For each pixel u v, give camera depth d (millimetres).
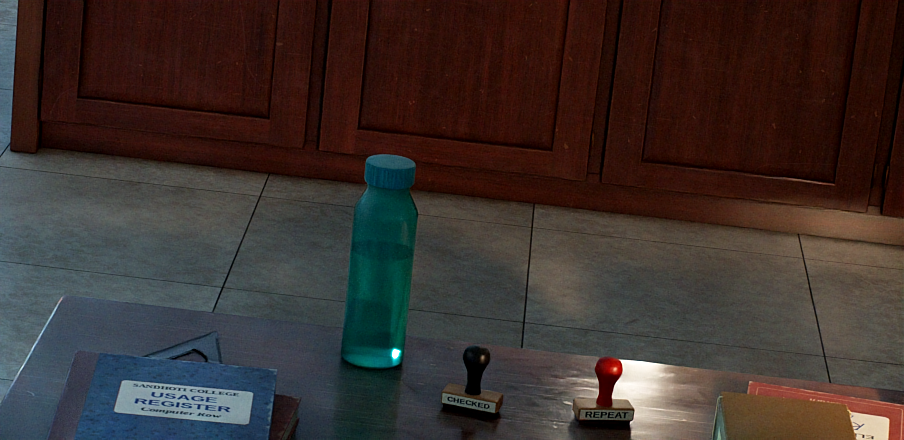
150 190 5754
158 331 2913
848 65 5742
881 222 5911
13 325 4911
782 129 5789
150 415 2566
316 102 5852
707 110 5785
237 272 5315
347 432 2700
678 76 5765
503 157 5845
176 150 5952
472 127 5827
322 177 5952
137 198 5693
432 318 5180
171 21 5791
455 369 2897
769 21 5716
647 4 5721
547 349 5083
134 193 5723
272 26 5787
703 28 5729
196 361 2841
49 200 5620
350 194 5871
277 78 5818
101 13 5794
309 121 5867
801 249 5826
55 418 2533
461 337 5097
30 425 2630
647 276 5549
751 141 5801
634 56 5758
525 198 5941
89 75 5839
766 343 5235
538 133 5823
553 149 5833
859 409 2867
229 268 5333
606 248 5696
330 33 5780
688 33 5734
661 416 2827
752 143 5802
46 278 5168
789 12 5707
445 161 5856
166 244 5431
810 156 5804
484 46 5769
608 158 5832
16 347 4809
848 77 5751
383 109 5826
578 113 5805
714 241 5818
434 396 2817
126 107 5858
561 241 5710
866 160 5800
